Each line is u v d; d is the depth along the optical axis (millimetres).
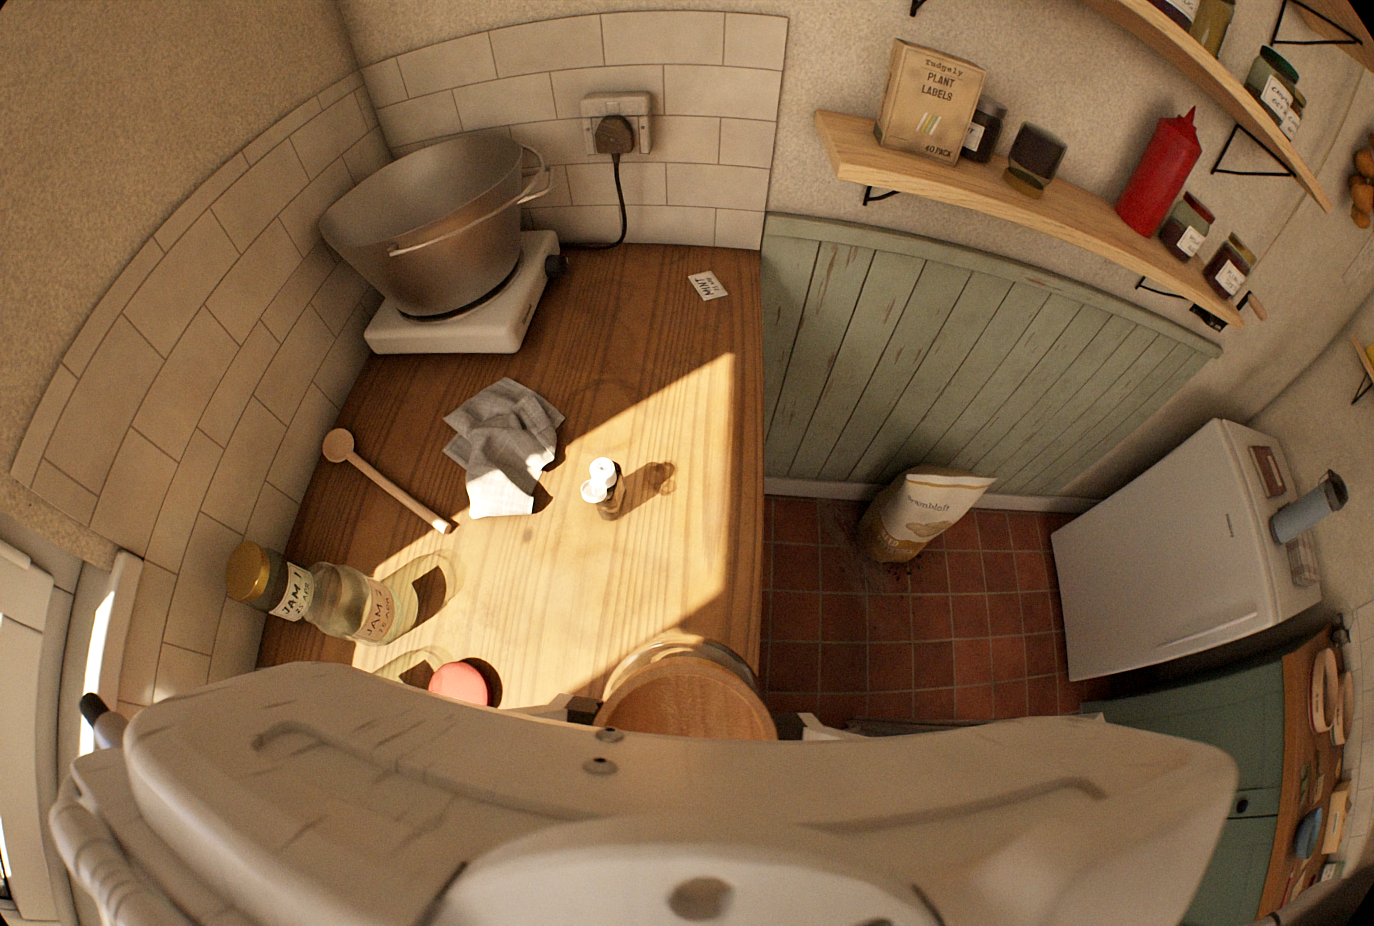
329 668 83
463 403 532
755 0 352
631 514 476
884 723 885
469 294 516
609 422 531
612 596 434
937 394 947
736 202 617
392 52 388
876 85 424
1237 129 195
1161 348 645
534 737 77
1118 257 370
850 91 441
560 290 648
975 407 965
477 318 538
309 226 419
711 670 118
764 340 877
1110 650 910
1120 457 1053
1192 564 660
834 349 874
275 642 390
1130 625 852
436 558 451
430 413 543
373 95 437
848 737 104
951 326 765
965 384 901
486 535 464
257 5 182
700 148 543
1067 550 1210
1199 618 599
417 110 474
